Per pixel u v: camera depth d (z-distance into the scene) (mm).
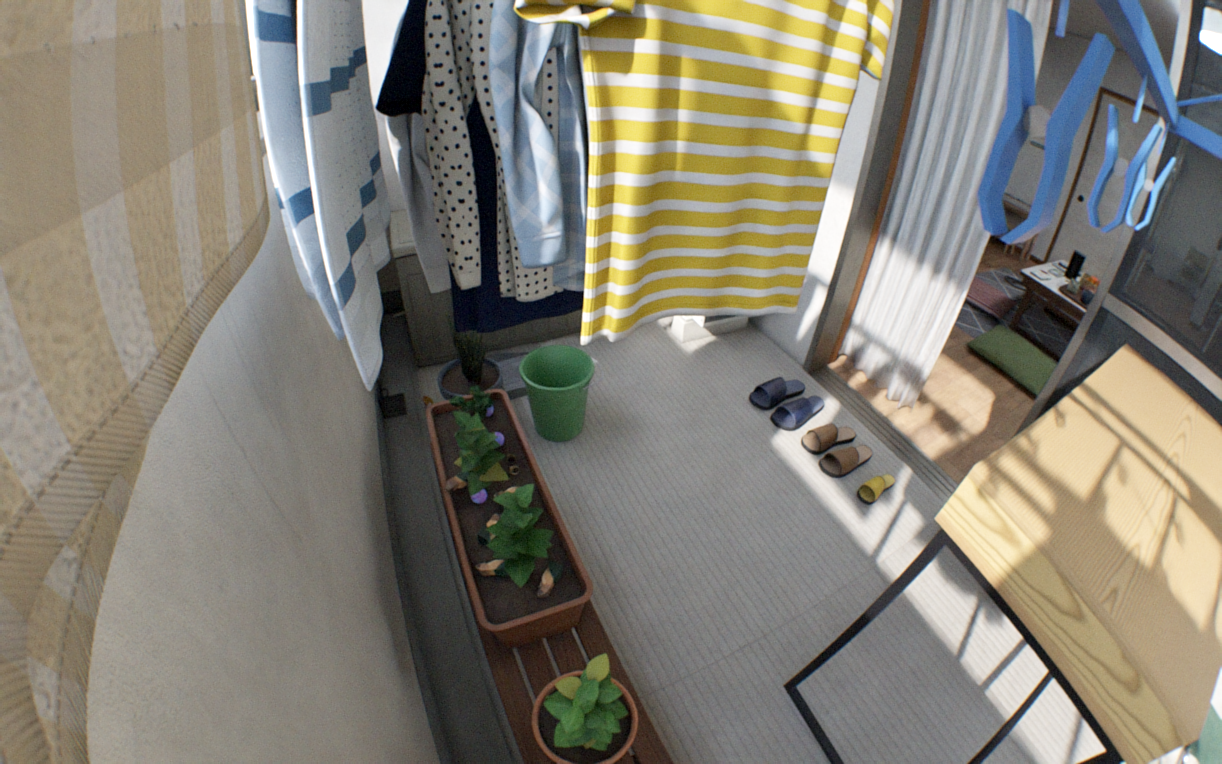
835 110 405
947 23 1183
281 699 312
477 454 962
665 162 387
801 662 1055
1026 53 78
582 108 471
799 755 858
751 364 2089
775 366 2085
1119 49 2172
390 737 548
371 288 512
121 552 184
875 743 855
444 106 545
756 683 1017
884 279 1786
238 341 469
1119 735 253
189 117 78
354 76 483
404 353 2042
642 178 375
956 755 782
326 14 280
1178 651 240
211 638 250
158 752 137
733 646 1101
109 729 112
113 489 86
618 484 1533
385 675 668
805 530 1396
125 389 64
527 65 407
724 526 1411
